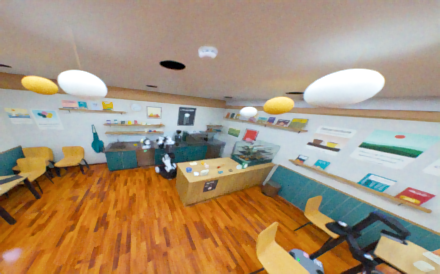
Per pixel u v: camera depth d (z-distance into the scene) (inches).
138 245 61.49
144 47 27.18
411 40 17.88
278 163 107.37
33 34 25.44
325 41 19.77
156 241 63.95
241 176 96.81
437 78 30.92
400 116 56.26
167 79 58.85
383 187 60.41
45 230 64.81
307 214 72.43
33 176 86.83
